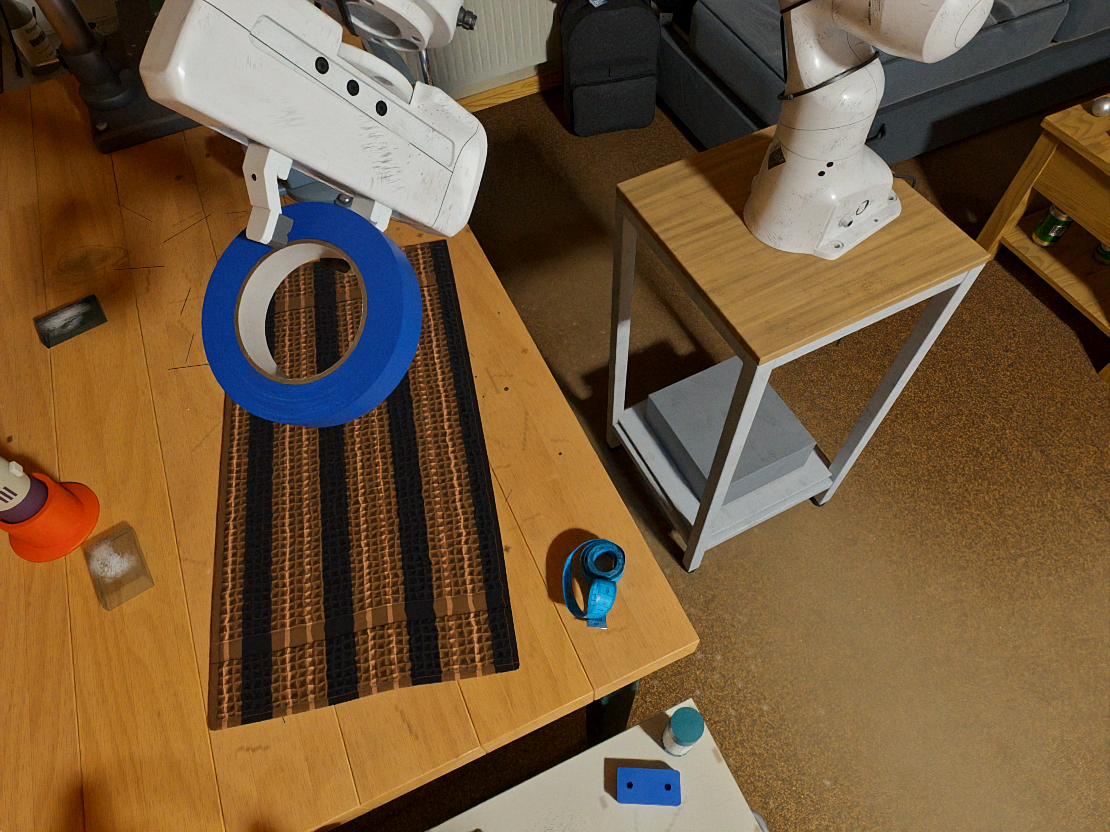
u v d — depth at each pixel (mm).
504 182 2287
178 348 813
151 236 914
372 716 591
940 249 978
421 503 690
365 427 740
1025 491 1636
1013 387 1787
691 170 1087
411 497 694
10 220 944
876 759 1358
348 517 686
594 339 1930
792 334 911
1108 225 1637
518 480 703
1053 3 1960
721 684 1443
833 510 1633
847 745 1373
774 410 1491
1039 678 1421
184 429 753
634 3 2074
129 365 803
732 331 931
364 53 372
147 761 581
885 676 1436
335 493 700
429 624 627
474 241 883
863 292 943
